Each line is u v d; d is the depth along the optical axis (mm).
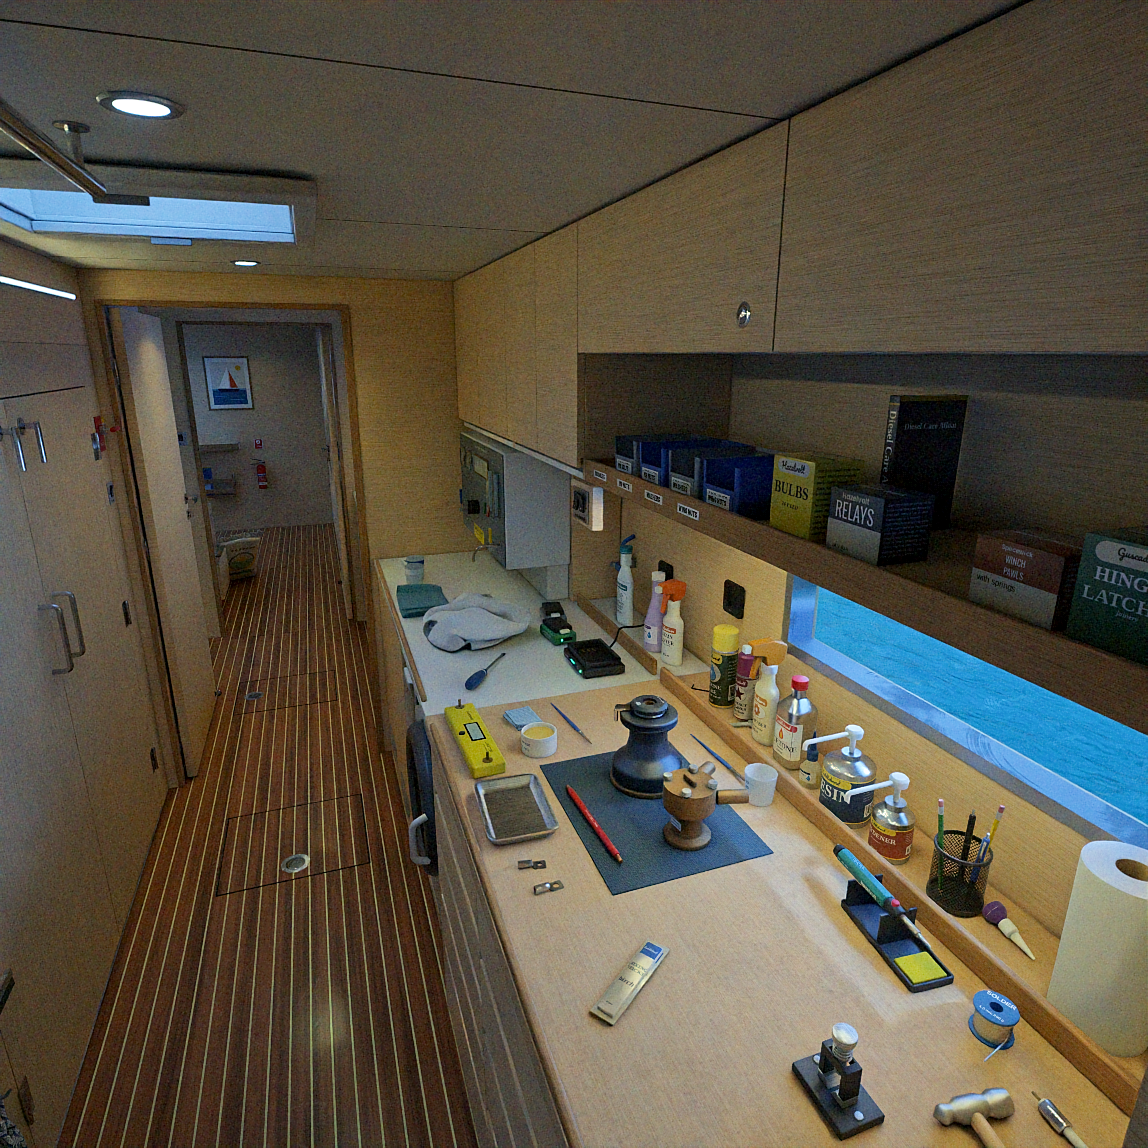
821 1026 918
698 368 1711
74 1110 1696
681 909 1114
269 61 709
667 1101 825
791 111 850
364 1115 1693
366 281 2719
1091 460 954
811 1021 925
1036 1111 813
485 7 598
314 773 3083
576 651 1967
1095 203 537
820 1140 783
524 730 1568
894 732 1345
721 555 1875
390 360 2823
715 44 668
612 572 2525
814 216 831
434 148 1010
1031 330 595
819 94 794
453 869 1564
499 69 729
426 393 2903
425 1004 1986
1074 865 1029
